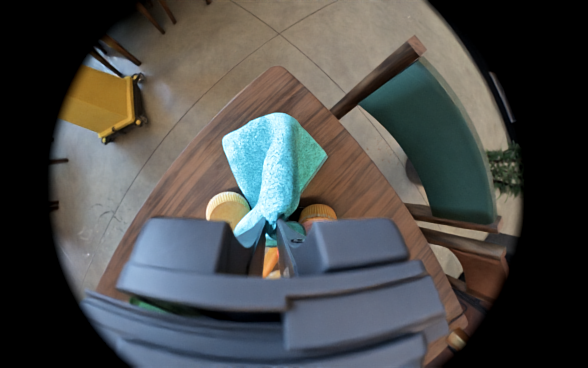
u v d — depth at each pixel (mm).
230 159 239
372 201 289
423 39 985
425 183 339
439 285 334
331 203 283
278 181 150
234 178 267
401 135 308
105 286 267
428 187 337
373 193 287
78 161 881
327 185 279
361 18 938
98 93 546
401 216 297
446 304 350
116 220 963
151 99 903
